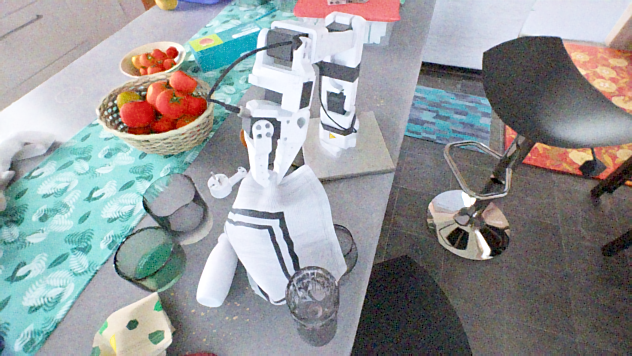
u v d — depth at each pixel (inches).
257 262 15.57
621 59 91.56
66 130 27.57
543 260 55.24
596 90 37.23
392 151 24.63
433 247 57.51
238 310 17.57
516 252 56.34
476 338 48.00
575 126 32.77
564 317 49.39
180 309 17.72
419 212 62.23
